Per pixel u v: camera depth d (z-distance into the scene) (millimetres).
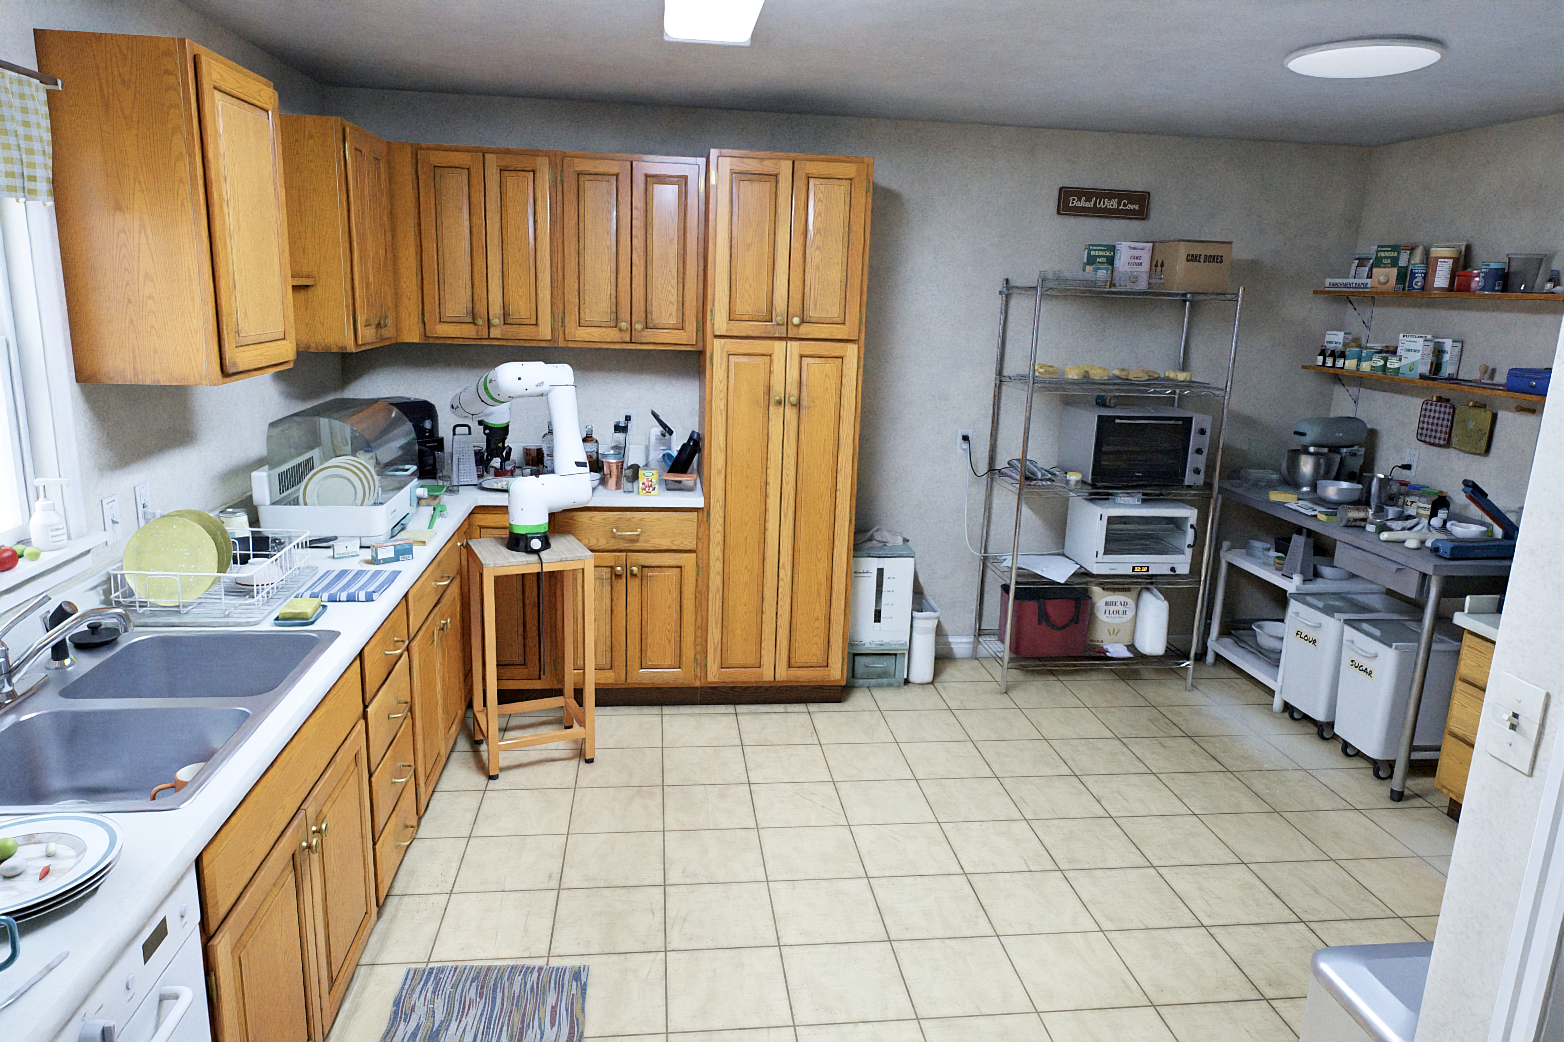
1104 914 2942
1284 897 3059
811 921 2859
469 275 3992
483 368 4383
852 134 4347
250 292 2513
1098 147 4486
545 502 3561
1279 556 4540
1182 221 4608
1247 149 4569
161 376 2350
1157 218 4591
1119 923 2902
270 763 1805
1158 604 4575
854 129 4343
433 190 3901
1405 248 4185
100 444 2438
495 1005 2476
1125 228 4584
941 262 4518
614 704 4239
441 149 3885
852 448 4018
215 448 3077
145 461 2654
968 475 4762
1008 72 3337
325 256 3362
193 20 2910
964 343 4615
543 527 3580
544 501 3556
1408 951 1784
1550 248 3711
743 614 4121
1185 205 4593
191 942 1544
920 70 3357
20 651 2103
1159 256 4380
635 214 4006
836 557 4113
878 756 3879
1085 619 4575
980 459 4751
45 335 2203
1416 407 4358
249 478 3338
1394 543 3707
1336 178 4649
